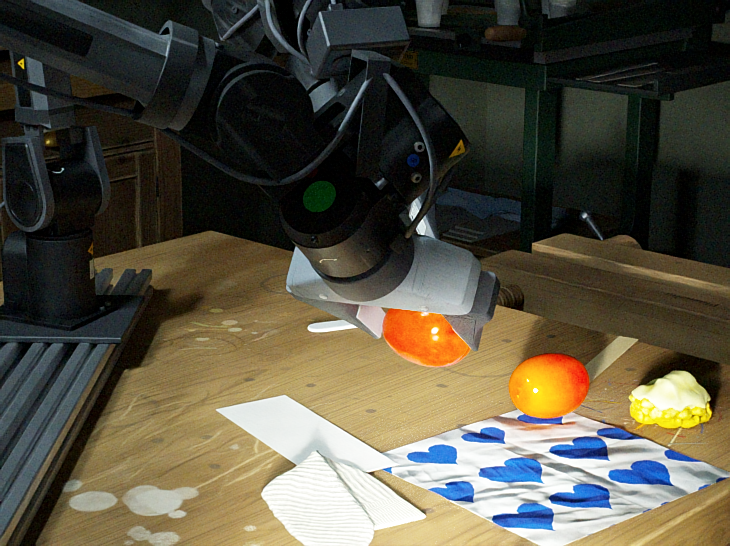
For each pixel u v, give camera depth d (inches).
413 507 46.88
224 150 34.32
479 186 210.95
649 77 146.80
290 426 53.33
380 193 36.13
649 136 166.65
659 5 156.42
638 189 167.08
